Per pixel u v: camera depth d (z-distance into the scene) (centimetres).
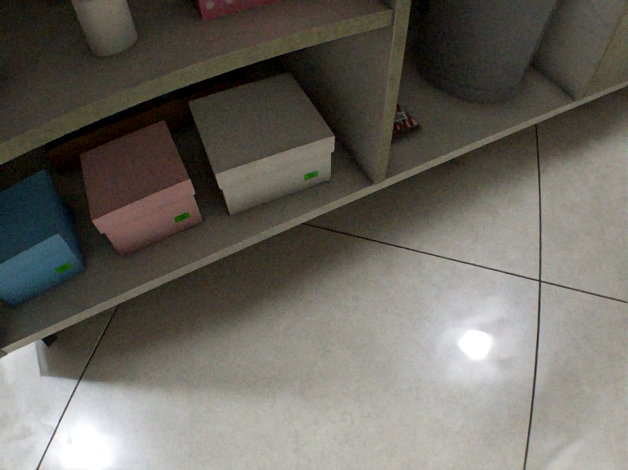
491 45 61.1
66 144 59.9
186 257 54.2
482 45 61.6
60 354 54.2
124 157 52.3
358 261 62.7
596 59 64.6
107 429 48.6
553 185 71.0
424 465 46.5
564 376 51.8
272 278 61.3
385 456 47.3
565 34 68.1
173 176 50.2
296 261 62.8
